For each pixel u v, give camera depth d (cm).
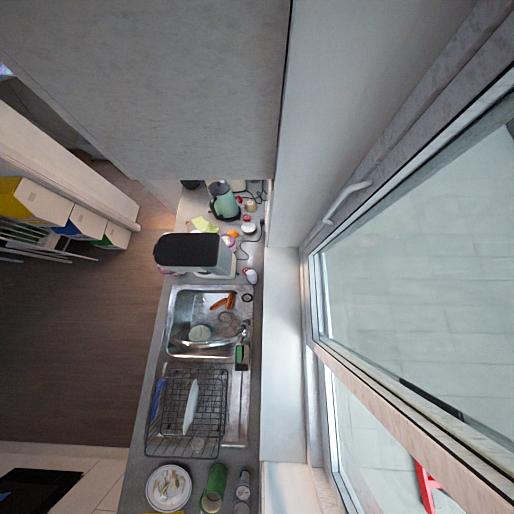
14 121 101.1
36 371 154.5
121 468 115.5
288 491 37.6
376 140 20.0
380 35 12.0
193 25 13.3
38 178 108.1
